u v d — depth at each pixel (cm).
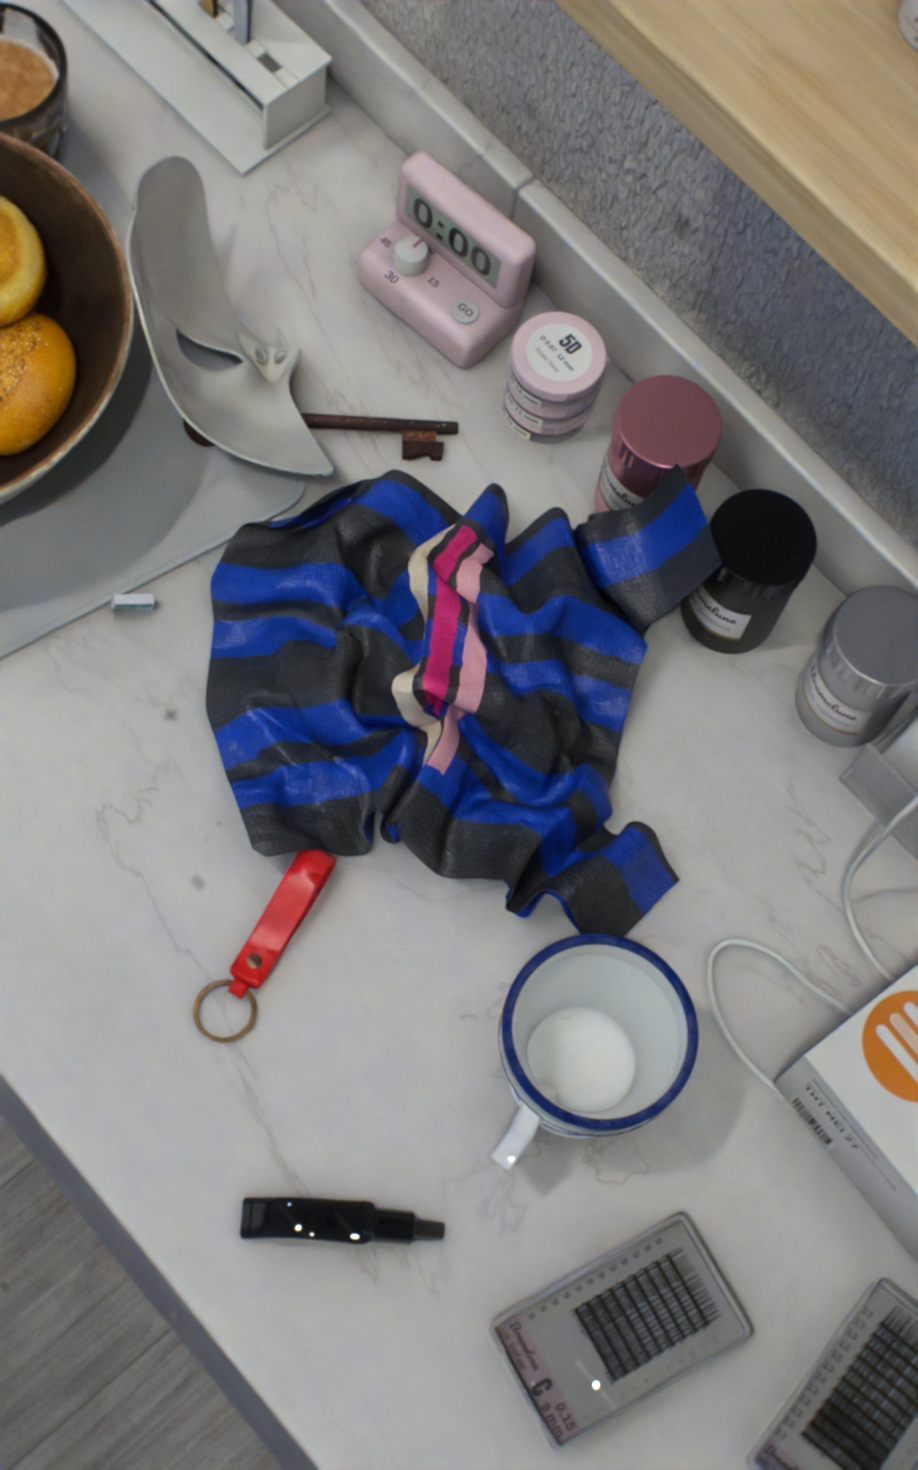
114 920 98.2
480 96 108.4
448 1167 95.2
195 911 98.7
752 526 99.0
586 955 92.0
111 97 115.5
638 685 104.9
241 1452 174.8
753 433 104.6
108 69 116.1
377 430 108.4
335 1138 95.3
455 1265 93.6
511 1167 89.9
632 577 101.9
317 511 104.3
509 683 99.3
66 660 102.9
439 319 108.6
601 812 99.7
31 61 107.1
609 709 102.7
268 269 112.2
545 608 99.8
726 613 101.7
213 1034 96.6
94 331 99.8
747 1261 94.7
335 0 111.7
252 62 111.2
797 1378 93.0
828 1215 95.8
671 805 102.6
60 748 101.1
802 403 102.4
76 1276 178.9
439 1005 98.0
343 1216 92.2
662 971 90.6
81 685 102.4
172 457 107.0
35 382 98.4
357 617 99.6
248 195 113.8
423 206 107.1
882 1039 92.5
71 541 104.8
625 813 102.3
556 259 109.4
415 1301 92.9
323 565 101.7
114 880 98.9
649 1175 95.8
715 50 62.2
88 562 104.4
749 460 106.6
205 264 107.8
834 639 97.3
